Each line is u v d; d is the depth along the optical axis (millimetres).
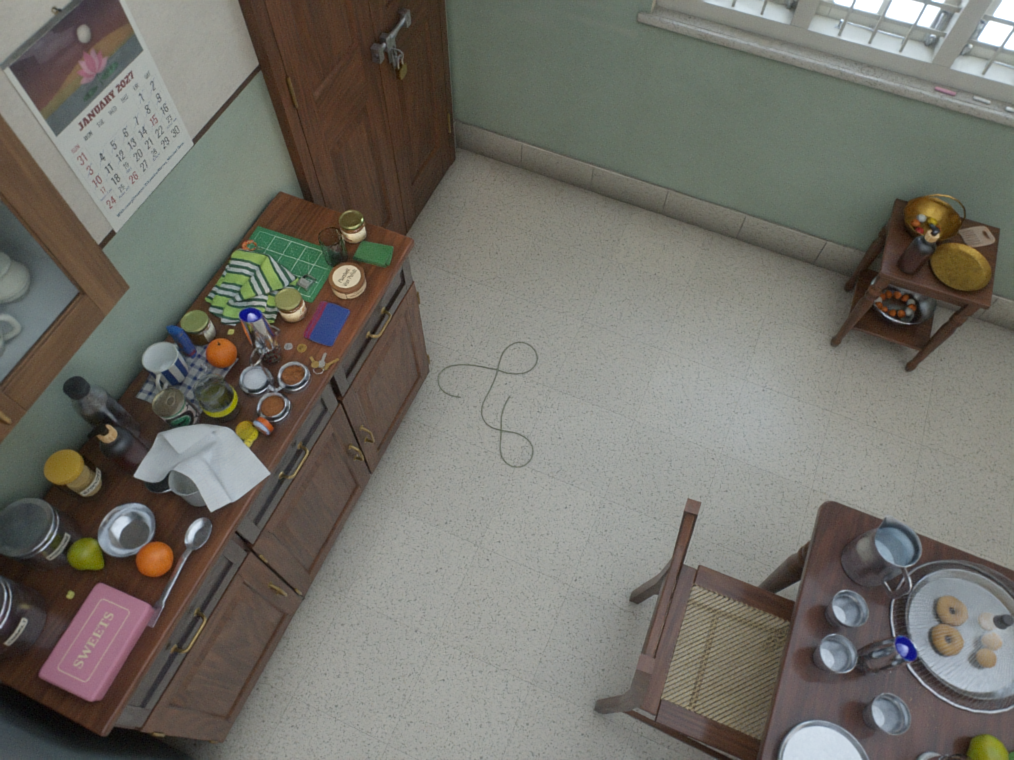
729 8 2449
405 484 2666
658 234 3217
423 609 2459
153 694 1683
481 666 2376
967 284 2485
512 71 2970
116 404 1716
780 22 2418
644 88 2780
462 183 3348
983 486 2678
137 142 1643
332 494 2295
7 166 1048
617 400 2833
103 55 1478
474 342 2951
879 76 2384
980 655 1652
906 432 2778
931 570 1771
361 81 2378
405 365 2502
